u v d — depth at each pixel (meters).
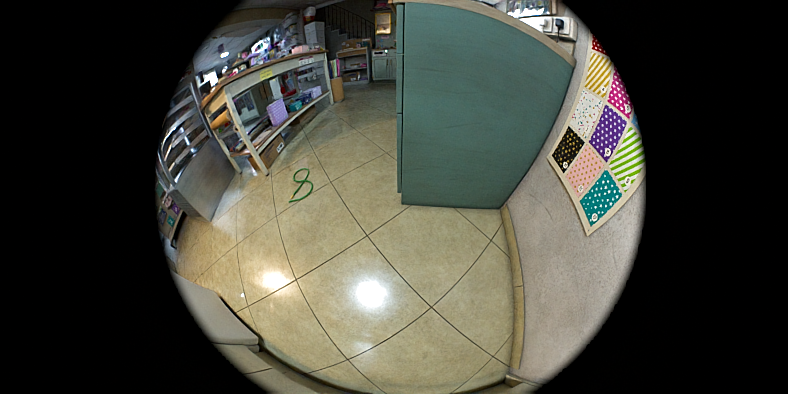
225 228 0.605
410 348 0.360
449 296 0.515
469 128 0.456
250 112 2.064
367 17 2.208
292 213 0.766
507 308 0.426
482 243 0.670
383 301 0.508
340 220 0.757
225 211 0.702
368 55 2.379
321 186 0.907
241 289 0.382
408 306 0.494
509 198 0.712
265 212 0.751
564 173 0.318
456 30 0.223
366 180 0.941
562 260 0.268
